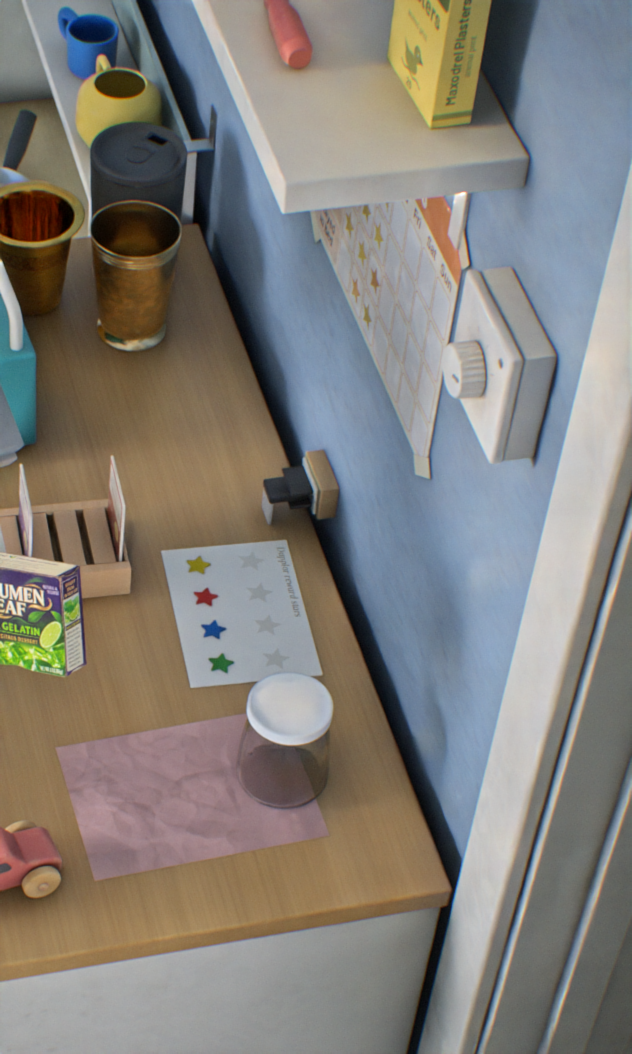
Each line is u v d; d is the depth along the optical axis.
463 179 1.310
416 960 1.703
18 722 1.706
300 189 1.288
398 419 1.639
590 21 1.198
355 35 1.387
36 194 1.998
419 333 1.556
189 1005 1.677
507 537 1.444
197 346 2.003
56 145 2.625
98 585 1.785
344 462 1.799
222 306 2.041
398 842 1.643
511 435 1.354
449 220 1.461
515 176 1.317
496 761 1.480
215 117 2.055
